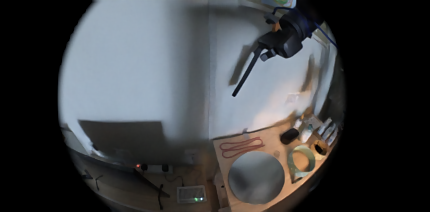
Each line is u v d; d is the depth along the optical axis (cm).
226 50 35.7
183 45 33.0
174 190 50.3
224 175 37.2
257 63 39.4
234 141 54.0
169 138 53.1
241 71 40.4
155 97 40.8
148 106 42.3
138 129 47.8
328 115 84.5
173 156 62.4
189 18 28.7
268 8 25.9
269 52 22.1
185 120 48.3
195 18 28.9
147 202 38.7
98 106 37.9
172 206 39.6
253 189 28.3
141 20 26.0
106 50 27.6
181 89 40.8
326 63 44.0
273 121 59.9
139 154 58.9
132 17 24.5
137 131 48.4
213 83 39.6
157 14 26.1
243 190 28.9
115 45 27.8
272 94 48.5
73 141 39.8
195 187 51.0
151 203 38.7
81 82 29.7
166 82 38.5
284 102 53.3
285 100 52.6
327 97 68.2
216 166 63.4
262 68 40.7
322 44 34.1
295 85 48.4
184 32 30.9
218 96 44.5
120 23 24.3
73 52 21.2
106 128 45.2
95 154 59.2
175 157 63.2
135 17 24.8
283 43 16.5
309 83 50.1
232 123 53.6
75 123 39.6
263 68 40.8
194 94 42.6
